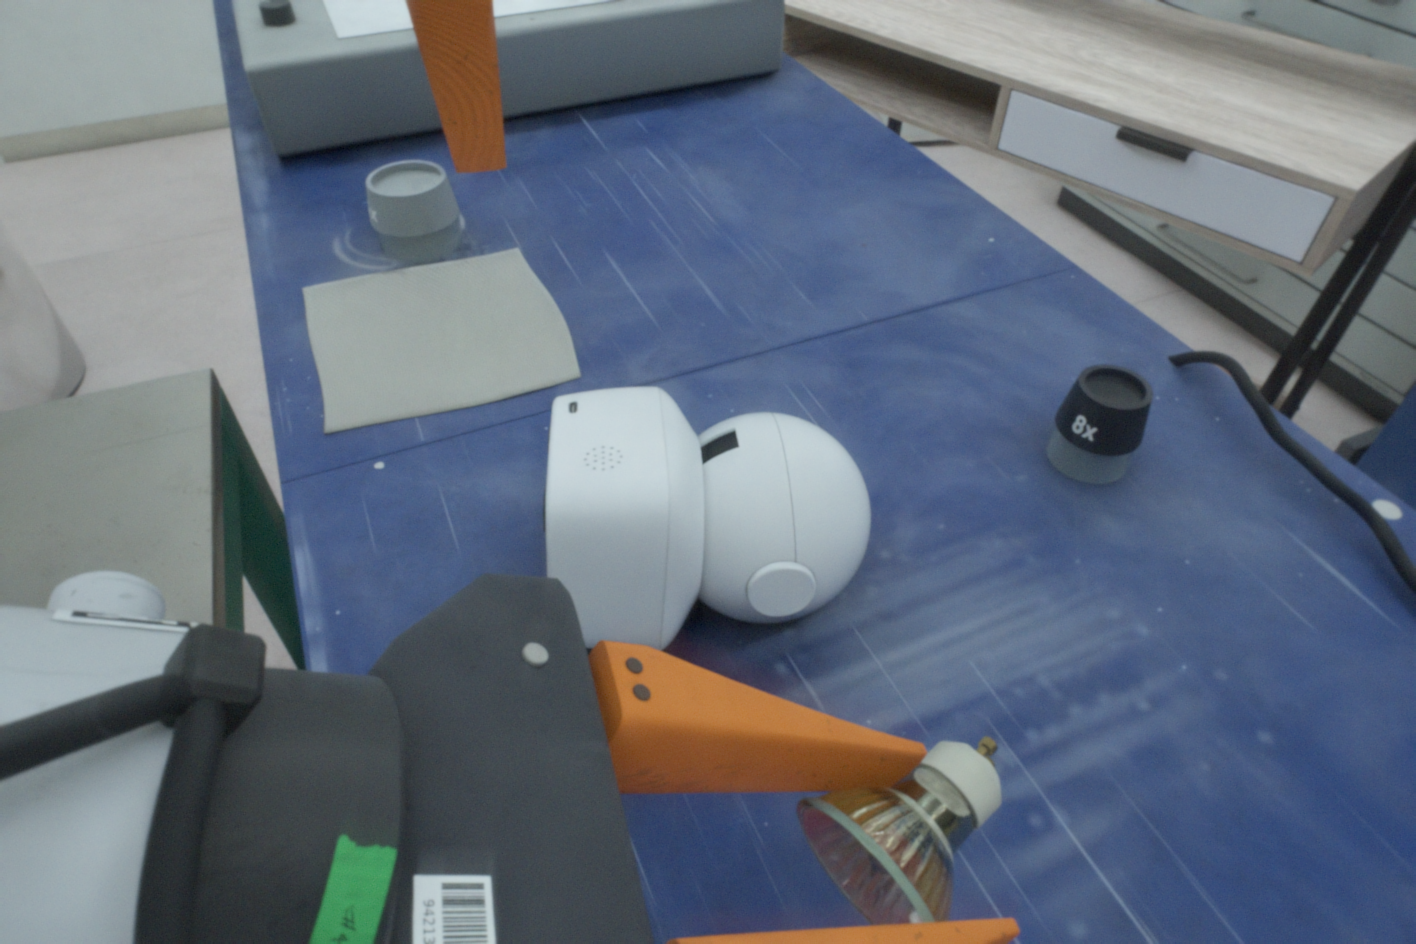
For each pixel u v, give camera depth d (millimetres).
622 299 556
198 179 2587
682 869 307
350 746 136
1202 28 1430
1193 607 387
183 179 2587
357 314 543
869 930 183
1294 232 1113
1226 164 1133
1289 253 1129
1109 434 419
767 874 306
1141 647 372
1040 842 314
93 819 108
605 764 175
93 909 105
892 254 594
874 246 601
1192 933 292
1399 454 1526
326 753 133
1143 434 428
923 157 696
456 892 141
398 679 166
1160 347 520
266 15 690
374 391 490
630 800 325
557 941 143
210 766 111
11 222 2409
